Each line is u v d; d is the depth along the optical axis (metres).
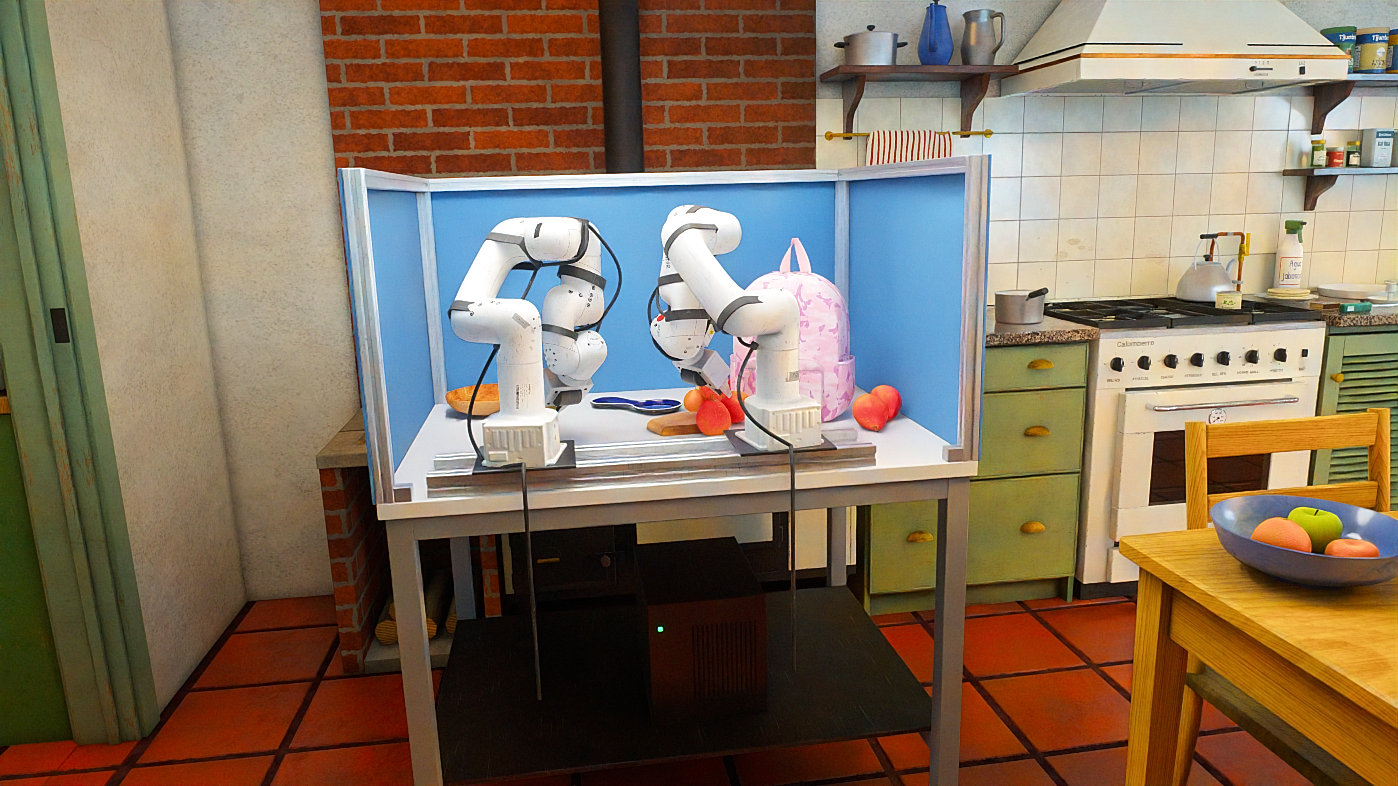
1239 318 2.856
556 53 2.919
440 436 2.024
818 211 2.429
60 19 2.140
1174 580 1.351
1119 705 2.376
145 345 2.499
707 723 1.933
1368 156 3.351
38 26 2.019
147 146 2.575
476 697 2.057
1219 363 2.839
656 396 2.371
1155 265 3.398
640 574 2.029
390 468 1.566
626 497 1.641
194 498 2.766
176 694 2.557
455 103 2.903
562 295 1.772
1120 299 3.318
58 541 2.201
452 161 2.937
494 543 2.624
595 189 2.329
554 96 2.944
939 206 1.840
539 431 1.595
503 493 1.617
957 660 1.826
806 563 2.799
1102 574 2.948
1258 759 2.130
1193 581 1.312
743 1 2.972
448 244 2.300
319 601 3.139
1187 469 1.635
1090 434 2.856
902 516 2.805
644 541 2.678
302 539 3.138
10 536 2.210
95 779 2.169
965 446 1.724
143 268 2.512
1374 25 3.350
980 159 1.624
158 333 2.584
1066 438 2.836
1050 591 3.011
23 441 2.143
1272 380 2.900
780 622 2.382
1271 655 1.222
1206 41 2.756
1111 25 2.738
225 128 2.844
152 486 2.493
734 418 2.031
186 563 2.681
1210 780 2.061
